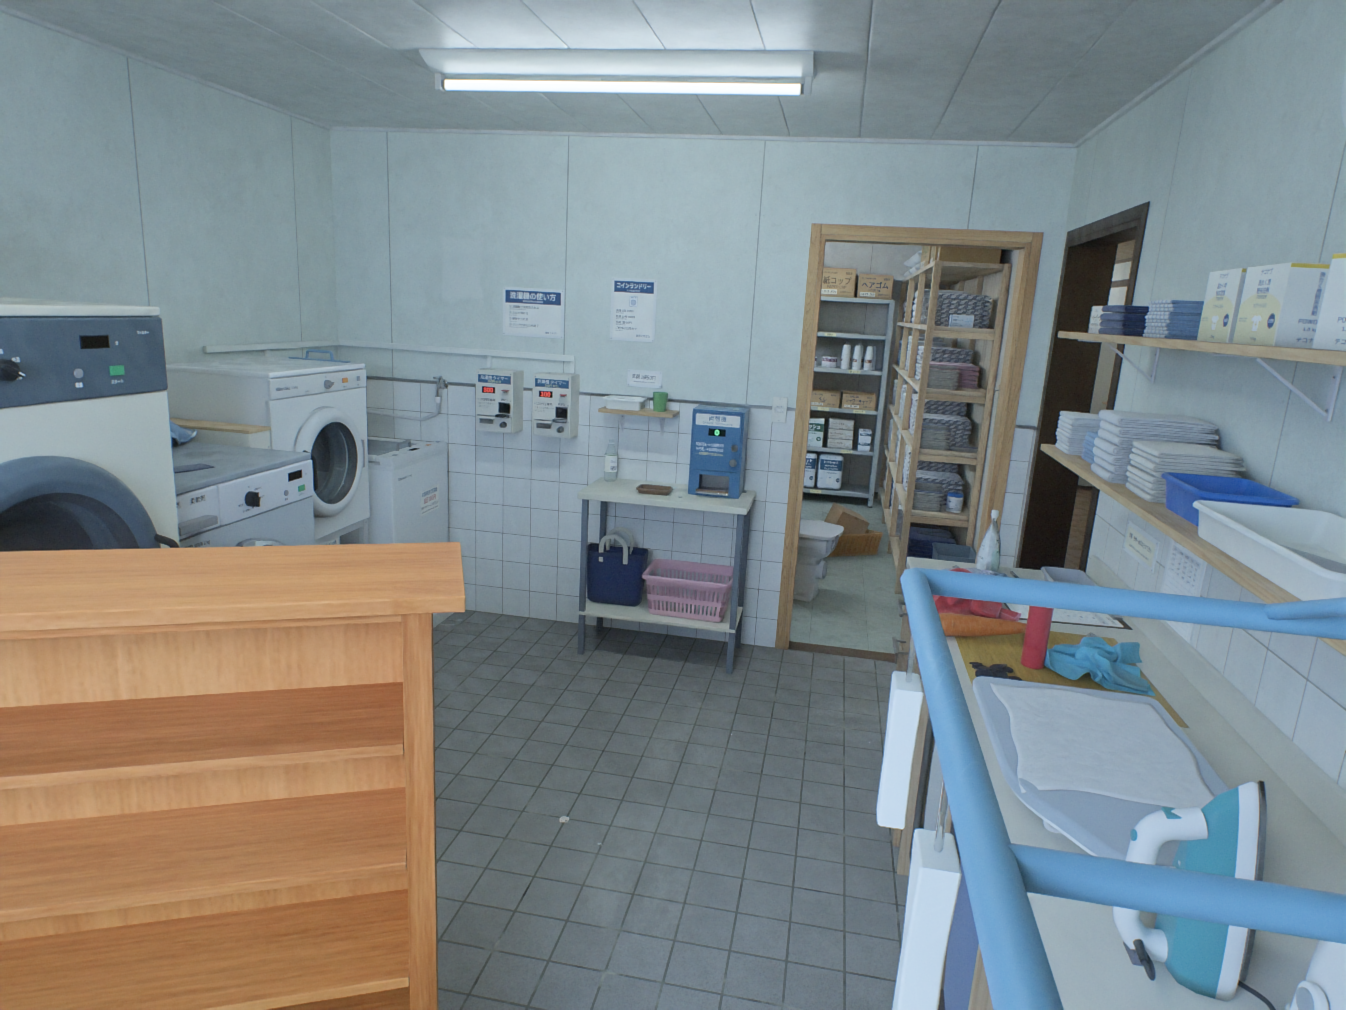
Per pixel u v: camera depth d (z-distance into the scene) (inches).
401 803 60.82
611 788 116.29
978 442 203.78
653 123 141.72
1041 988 4.65
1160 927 43.32
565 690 144.73
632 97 124.67
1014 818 54.87
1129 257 345.58
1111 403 108.97
